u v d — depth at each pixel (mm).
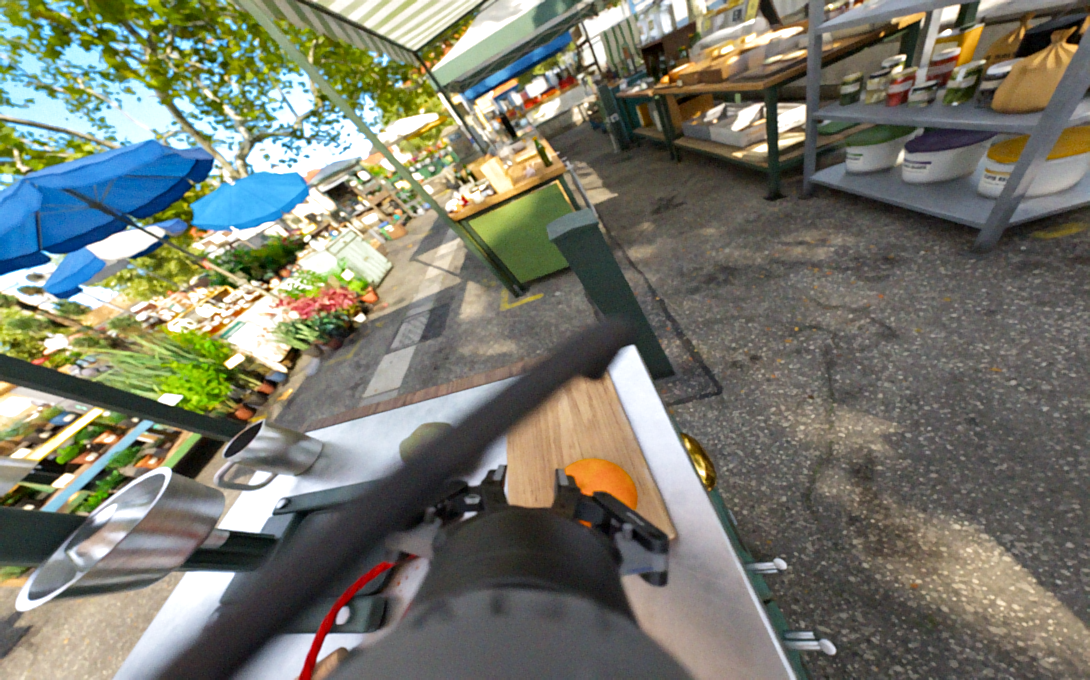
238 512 536
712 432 1118
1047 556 658
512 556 98
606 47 4303
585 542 116
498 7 4624
